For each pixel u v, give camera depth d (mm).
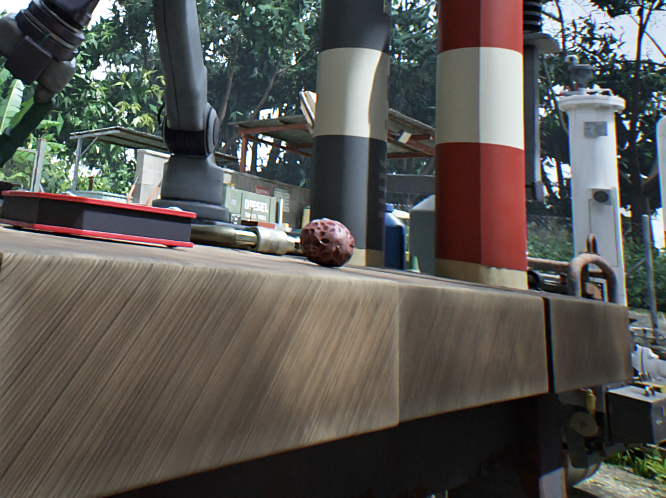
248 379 168
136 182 8362
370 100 500
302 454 249
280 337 179
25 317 122
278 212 8646
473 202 453
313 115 4020
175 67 929
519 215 451
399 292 235
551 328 345
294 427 180
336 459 266
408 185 852
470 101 468
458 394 262
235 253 338
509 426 399
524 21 793
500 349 298
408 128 9733
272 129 9946
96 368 133
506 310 308
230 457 160
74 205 238
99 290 135
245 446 165
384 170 498
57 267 128
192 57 921
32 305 123
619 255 4202
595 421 2690
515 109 465
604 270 3204
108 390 135
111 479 134
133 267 142
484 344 286
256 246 413
